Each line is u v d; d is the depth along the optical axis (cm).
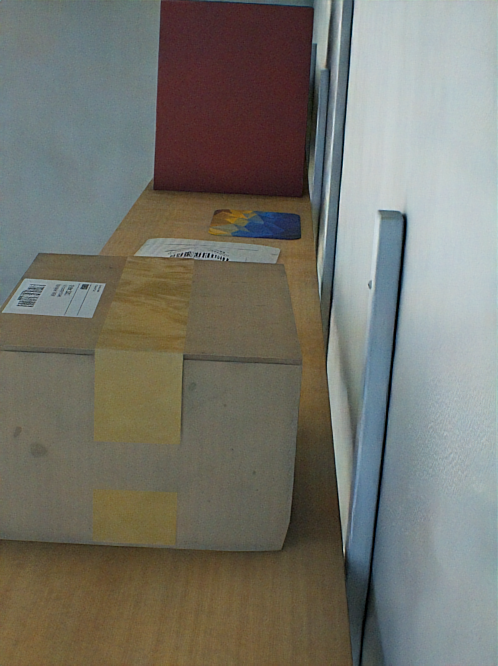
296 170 175.7
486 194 37.8
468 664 35.2
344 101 122.8
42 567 62.9
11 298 70.6
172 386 62.9
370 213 84.1
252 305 72.9
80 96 322.3
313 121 244.7
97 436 63.7
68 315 67.9
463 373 40.3
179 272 79.2
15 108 323.9
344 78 122.0
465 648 35.9
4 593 59.9
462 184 42.9
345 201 115.3
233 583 62.5
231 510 65.4
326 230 127.1
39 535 65.6
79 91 321.8
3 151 327.7
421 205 54.8
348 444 91.4
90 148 326.6
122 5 314.3
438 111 50.5
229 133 173.9
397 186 66.3
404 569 52.2
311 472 77.6
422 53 57.4
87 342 63.3
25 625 57.0
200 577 63.0
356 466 64.8
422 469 48.8
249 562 64.9
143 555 65.0
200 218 157.4
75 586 61.2
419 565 47.6
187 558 65.0
